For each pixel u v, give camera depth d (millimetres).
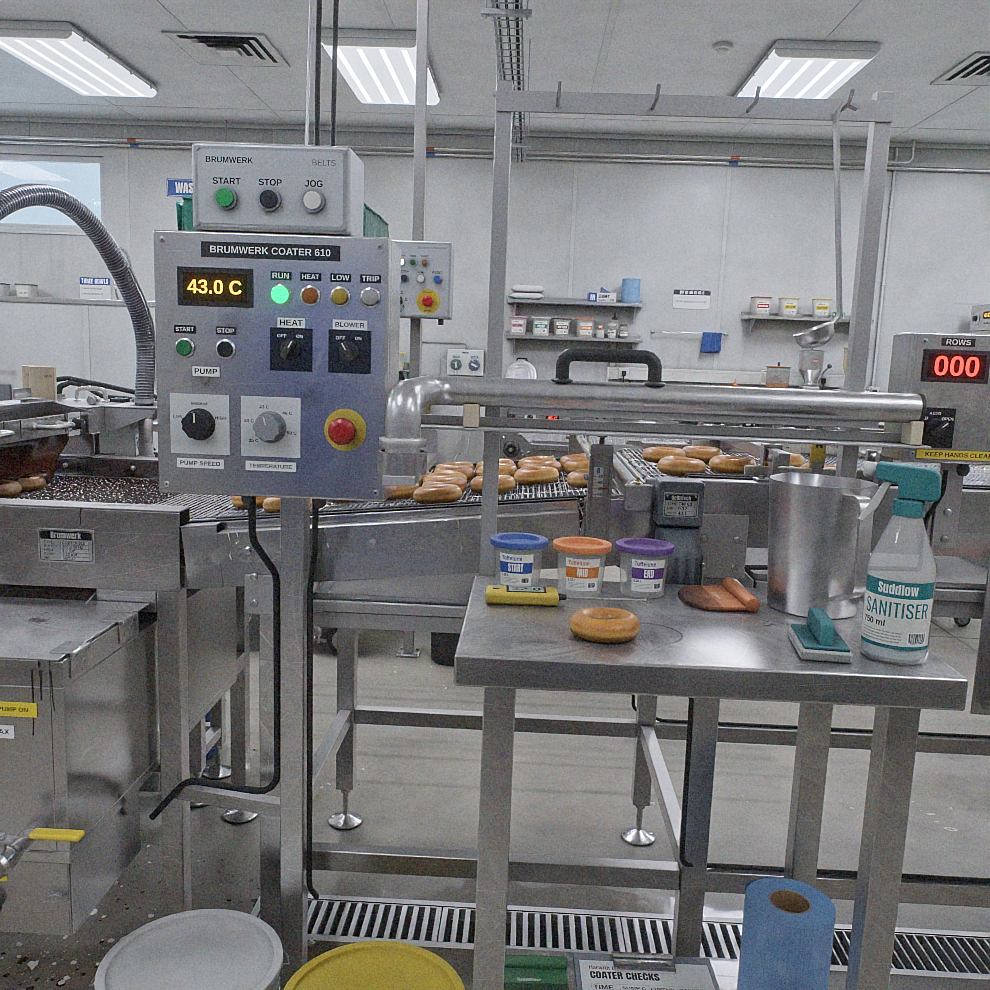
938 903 1642
